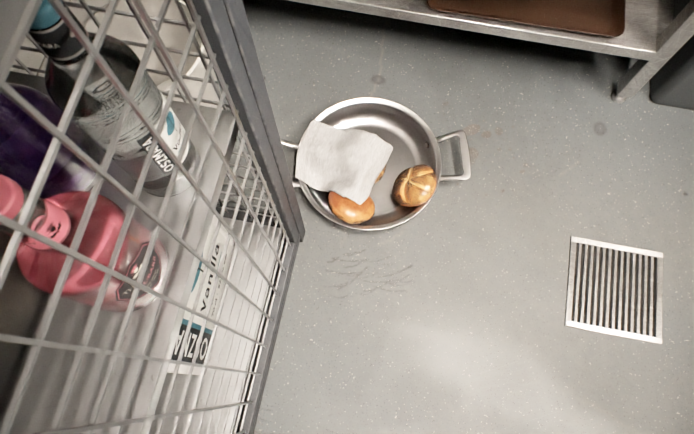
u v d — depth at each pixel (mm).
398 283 1139
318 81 1297
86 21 1101
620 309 1120
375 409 1057
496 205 1197
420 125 1208
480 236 1174
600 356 1093
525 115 1271
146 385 539
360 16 1359
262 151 652
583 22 1113
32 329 556
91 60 284
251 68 540
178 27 1128
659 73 1259
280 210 868
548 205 1198
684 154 1241
